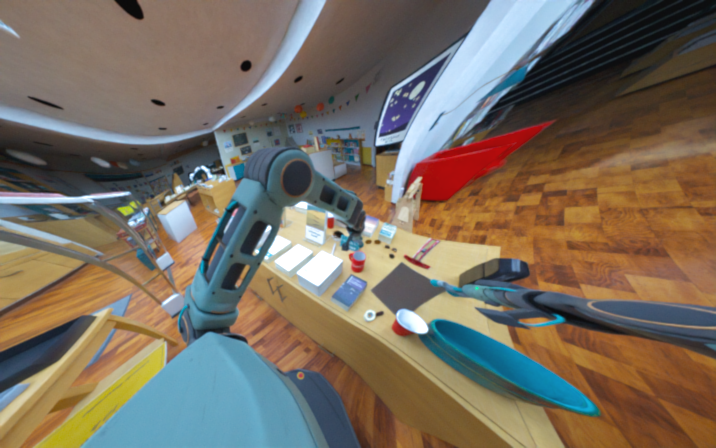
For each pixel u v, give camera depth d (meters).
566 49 7.110
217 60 2.172
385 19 3.015
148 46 2.012
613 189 2.082
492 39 1.842
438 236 1.869
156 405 0.161
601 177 2.279
